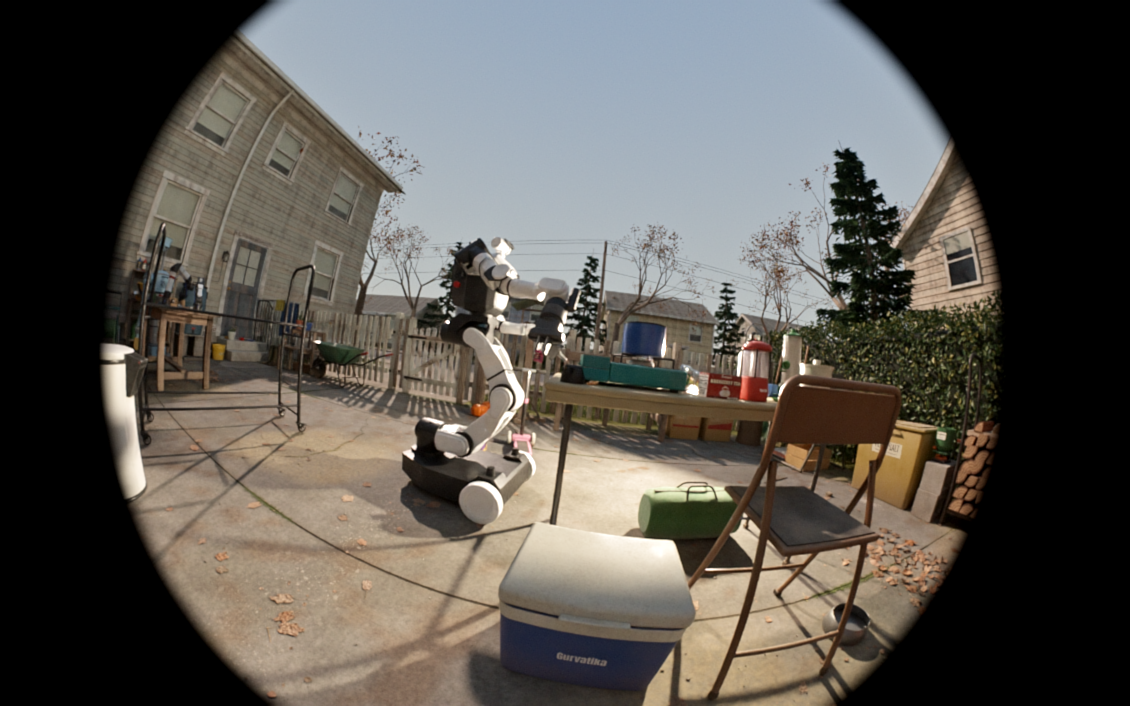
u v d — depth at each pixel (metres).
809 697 0.198
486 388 4.023
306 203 5.045
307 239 5.409
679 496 1.146
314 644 0.331
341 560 0.681
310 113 3.846
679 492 1.180
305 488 1.013
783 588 0.628
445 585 0.729
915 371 1.282
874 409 0.426
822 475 1.828
